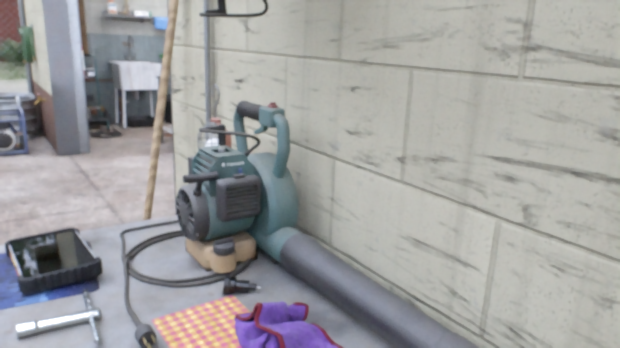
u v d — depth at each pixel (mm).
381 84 874
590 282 605
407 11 801
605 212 580
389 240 907
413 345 697
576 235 612
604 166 575
